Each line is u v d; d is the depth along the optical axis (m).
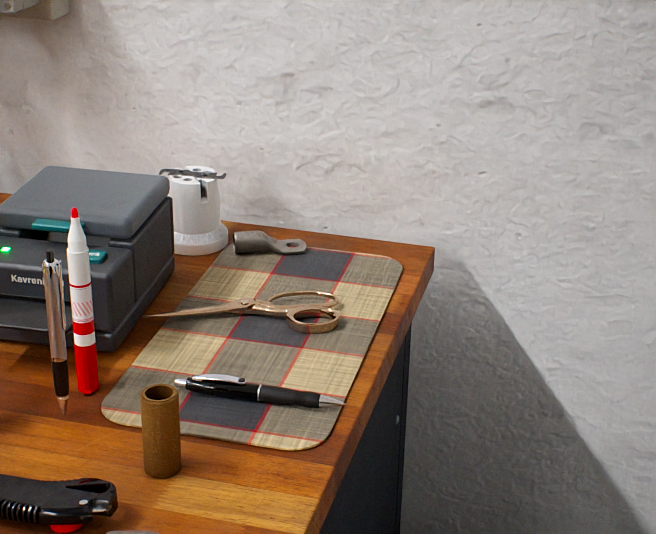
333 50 1.211
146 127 1.303
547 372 1.307
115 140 1.320
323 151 1.258
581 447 1.334
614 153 1.185
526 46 1.158
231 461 0.870
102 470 0.856
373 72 1.210
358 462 1.074
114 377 0.975
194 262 1.180
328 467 0.866
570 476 1.354
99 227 1.045
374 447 1.147
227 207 1.316
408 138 1.231
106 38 1.271
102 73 1.290
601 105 1.166
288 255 1.194
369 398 0.969
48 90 1.317
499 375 1.323
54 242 1.027
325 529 0.967
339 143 1.250
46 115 1.331
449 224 1.261
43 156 1.352
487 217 1.247
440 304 1.306
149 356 1.003
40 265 0.985
